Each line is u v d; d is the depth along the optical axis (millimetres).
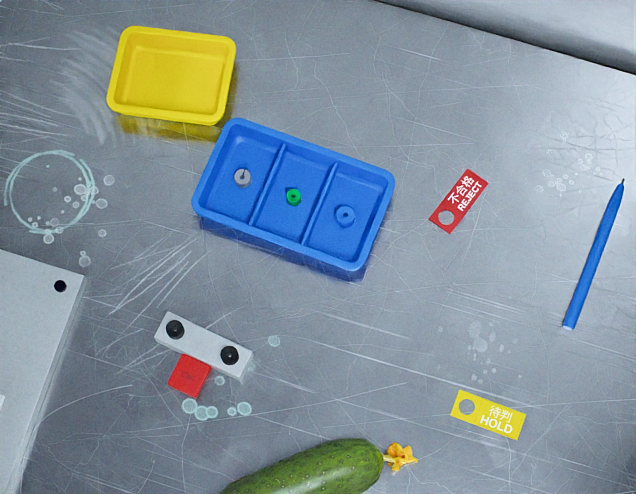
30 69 1054
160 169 1026
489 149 1030
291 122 1038
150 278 998
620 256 1002
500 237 1007
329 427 962
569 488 947
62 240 1008
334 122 1038
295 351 980
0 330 970
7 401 953
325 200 1015
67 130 1037
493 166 1026
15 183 1023
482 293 993
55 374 975
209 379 973
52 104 1044
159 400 969
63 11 1071
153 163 1028
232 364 958
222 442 959
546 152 1029
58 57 1057
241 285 996
